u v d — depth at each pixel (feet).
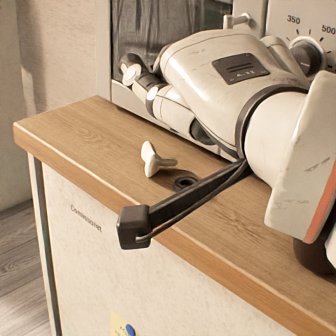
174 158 2.452
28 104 6.937
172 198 1.061
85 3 5.299
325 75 0.843
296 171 0.788
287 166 0.791
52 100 6.440
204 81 1.302
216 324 2.165
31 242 6.527
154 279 2.389
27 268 6.121
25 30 6.352
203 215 2.084
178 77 1.376
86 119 2.769
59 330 3.565
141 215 1.013
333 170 0.769
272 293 1.738
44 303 5.657
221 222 2.048
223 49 1.384
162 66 1.465
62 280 3.153
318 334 1.644
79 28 5.522
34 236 6.630
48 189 2.855
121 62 1.703
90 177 2.329
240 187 2.261
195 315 2.253
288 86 1.112
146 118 2.669
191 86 1.321
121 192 2.206
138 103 2.672
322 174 0.776
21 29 6.416
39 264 6.189
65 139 2.578
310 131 0.781
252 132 1.037
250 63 1.313
